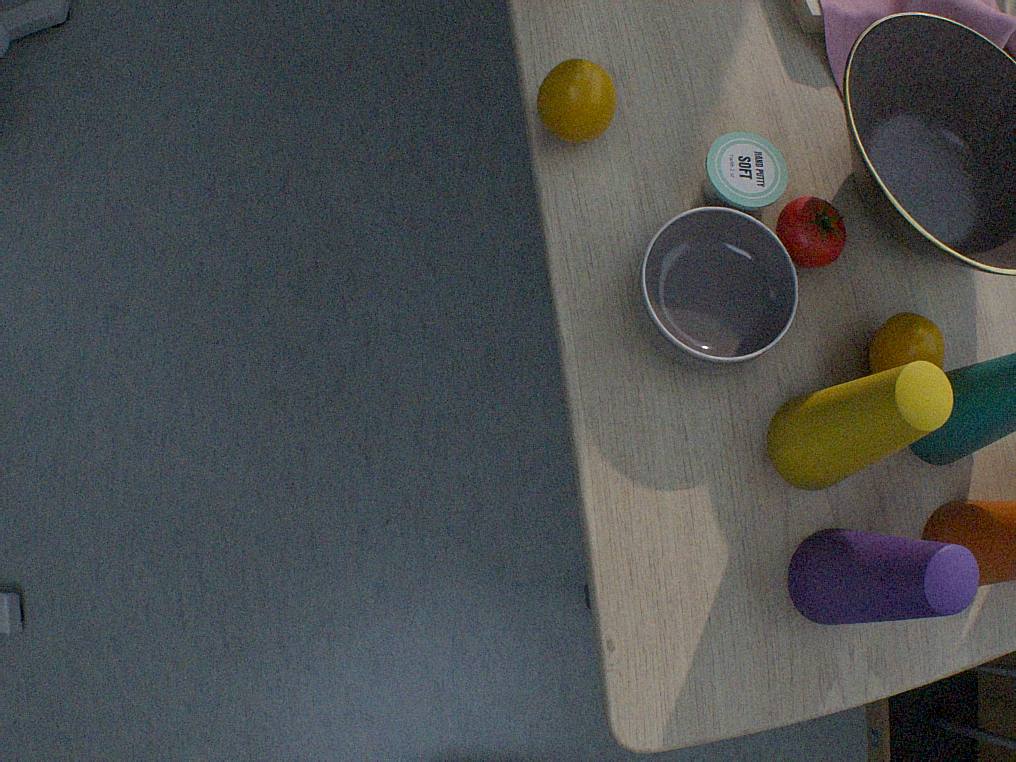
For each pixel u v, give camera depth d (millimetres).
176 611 1228
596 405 563
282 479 1286
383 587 1241
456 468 1290
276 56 1499
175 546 1256
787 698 507
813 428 480
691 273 577
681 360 552
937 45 544
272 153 1440
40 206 1425
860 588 424
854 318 578
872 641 516
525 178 1420
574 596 1236
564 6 652
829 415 459
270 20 1525
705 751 1166
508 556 1253
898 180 594
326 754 1169
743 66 636
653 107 625
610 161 612
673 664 516
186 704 1187
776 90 630
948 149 600
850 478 547
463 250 1385
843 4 619
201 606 1231
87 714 1175
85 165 1446
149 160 1444
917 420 376
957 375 494
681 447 555
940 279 586
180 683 1196
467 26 1510
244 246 1392
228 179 1428
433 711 1190
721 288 574
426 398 1319
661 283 575
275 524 1267
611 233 596
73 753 1153
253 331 1351
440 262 1380
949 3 558
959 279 586
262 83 1483
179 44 1517
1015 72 520
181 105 1475
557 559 1251
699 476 549
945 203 589
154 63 1506
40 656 1199
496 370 1330
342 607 1233
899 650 513
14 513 1267
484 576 1245
